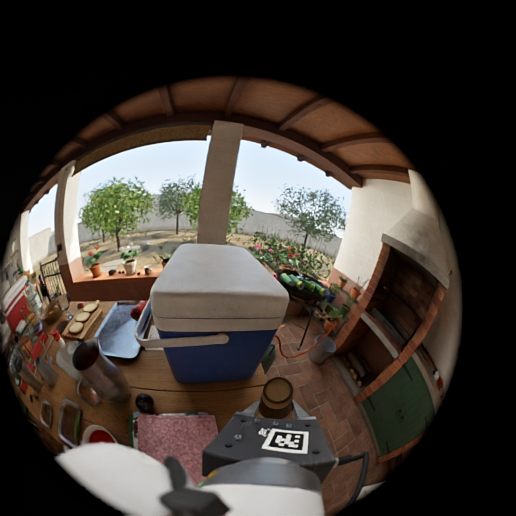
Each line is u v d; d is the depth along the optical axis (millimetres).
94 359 284
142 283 1511
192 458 222
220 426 338
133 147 565
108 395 253
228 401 412
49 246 5594
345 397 1043
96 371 220
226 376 444
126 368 429
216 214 1236
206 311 273
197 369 393
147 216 8637
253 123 589
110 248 4583
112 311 650
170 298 247
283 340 1727
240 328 312
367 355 1361
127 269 1420
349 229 1582
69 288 1226
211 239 1382
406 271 725
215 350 348
